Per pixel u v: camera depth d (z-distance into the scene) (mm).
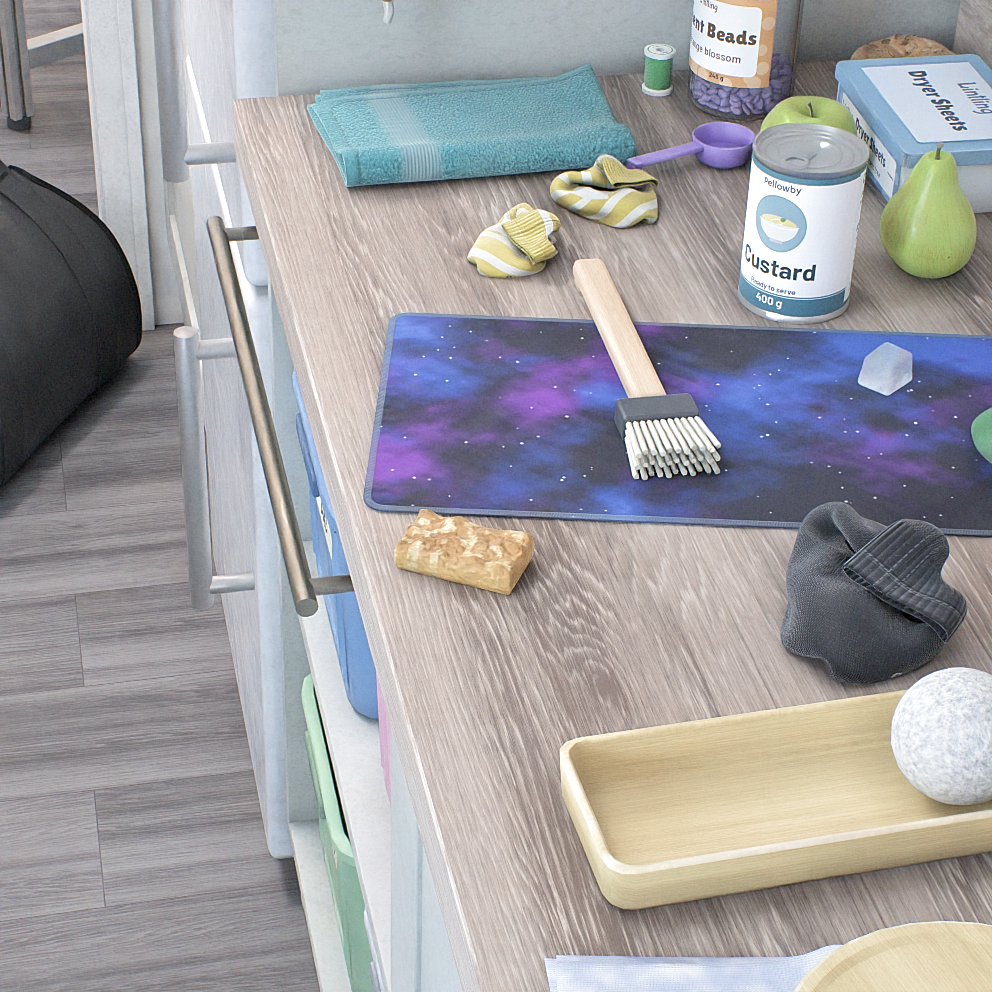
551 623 1184
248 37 1754
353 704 1745
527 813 1061
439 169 1601
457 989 1191
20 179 2913
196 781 2419
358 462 1308
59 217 2934
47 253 2899
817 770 1086
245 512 2126
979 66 1686
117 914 2251
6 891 2274
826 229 1421
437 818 1056
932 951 769
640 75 1785
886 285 1505
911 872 1035
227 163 1938
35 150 3700
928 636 1150
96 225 2992
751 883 1012
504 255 1500
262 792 2266
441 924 1226
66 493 2870
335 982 1958
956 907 1017
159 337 3205
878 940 770
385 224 1559
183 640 2623
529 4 1756
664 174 1637
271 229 1548
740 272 1482
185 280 2882
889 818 1059
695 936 997
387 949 1542
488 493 1281
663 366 1405
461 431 1335
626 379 1362
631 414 1320
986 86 1653
